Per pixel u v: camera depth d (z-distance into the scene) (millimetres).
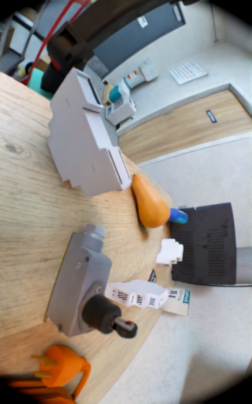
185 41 872
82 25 68
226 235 313
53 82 156
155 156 1394
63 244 98
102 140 72
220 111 897
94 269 74
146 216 200
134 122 1651
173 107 1292
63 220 103
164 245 327
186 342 156
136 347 150
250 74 547
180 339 170
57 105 68
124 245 179
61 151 88
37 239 79
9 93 58
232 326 151
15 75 526
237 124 778
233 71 682
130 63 1412
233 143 761
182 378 72
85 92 59
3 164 62
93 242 92
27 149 79
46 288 74
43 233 84
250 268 313
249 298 220
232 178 757
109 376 78
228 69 721
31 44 544
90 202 136
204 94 997
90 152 73
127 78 1556
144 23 718
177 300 256
